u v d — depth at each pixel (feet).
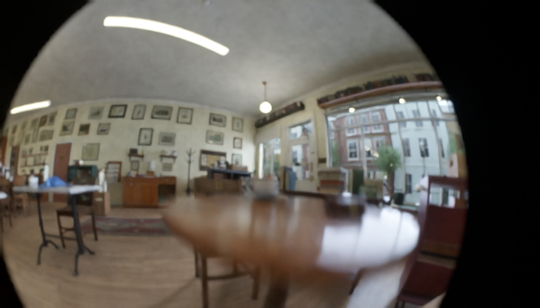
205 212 0.760
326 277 0.243
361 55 3.649
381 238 0.305
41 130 5.354
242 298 2.778
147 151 13.001
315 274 0.251
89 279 2.041
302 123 12.093
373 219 0.578
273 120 15.082
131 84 8.955
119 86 8.628
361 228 0.448
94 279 2.143
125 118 11.433
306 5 1.999
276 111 13.989
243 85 11.001
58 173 7.962
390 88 3.452
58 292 0.971
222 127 16.357
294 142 12.885
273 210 0.916
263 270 0.301
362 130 6.950
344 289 2.475
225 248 0.357
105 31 2.248
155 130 13.123
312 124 10.764
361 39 2.434
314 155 10.901
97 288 1.913
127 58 5.602
